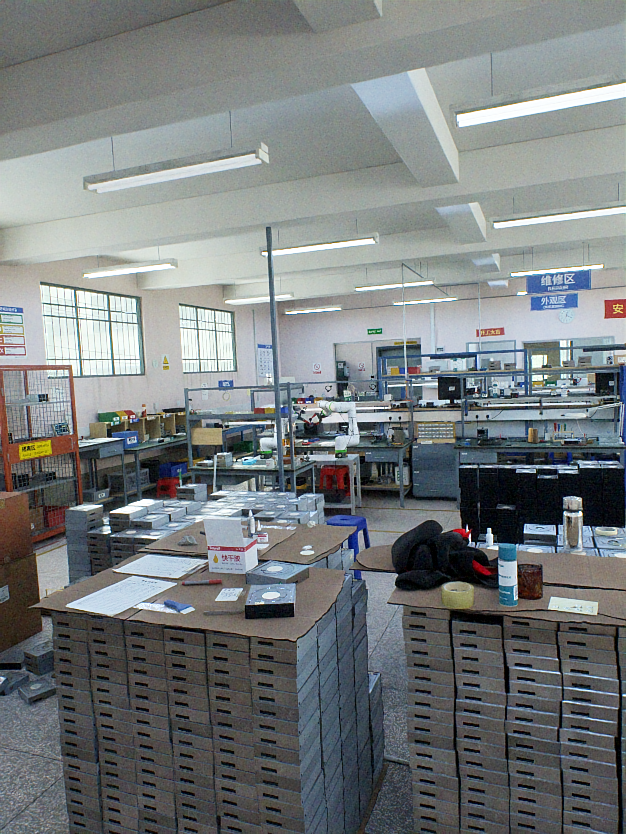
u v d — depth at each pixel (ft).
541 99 9.376
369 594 14.859
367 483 26.061
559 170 14.975
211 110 10.088
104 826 6.662
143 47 9.514
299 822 5.638
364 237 19.032
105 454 24.259
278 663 5.554
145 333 30.267
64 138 10.964
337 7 7.926
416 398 26.278
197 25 9.155
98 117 10.154
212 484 20.567
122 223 19.612
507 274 31.782
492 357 51.570
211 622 5.810
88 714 6.562
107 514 25.055
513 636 5.808
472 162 15.672
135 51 9.571
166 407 31.868
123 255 26.977
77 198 18.260
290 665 5.512
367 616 13.549
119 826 6.583
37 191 17.416
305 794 5.700
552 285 23.539
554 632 5.648
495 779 5.975
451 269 32.761
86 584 7.056
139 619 5.968
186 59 9.273
